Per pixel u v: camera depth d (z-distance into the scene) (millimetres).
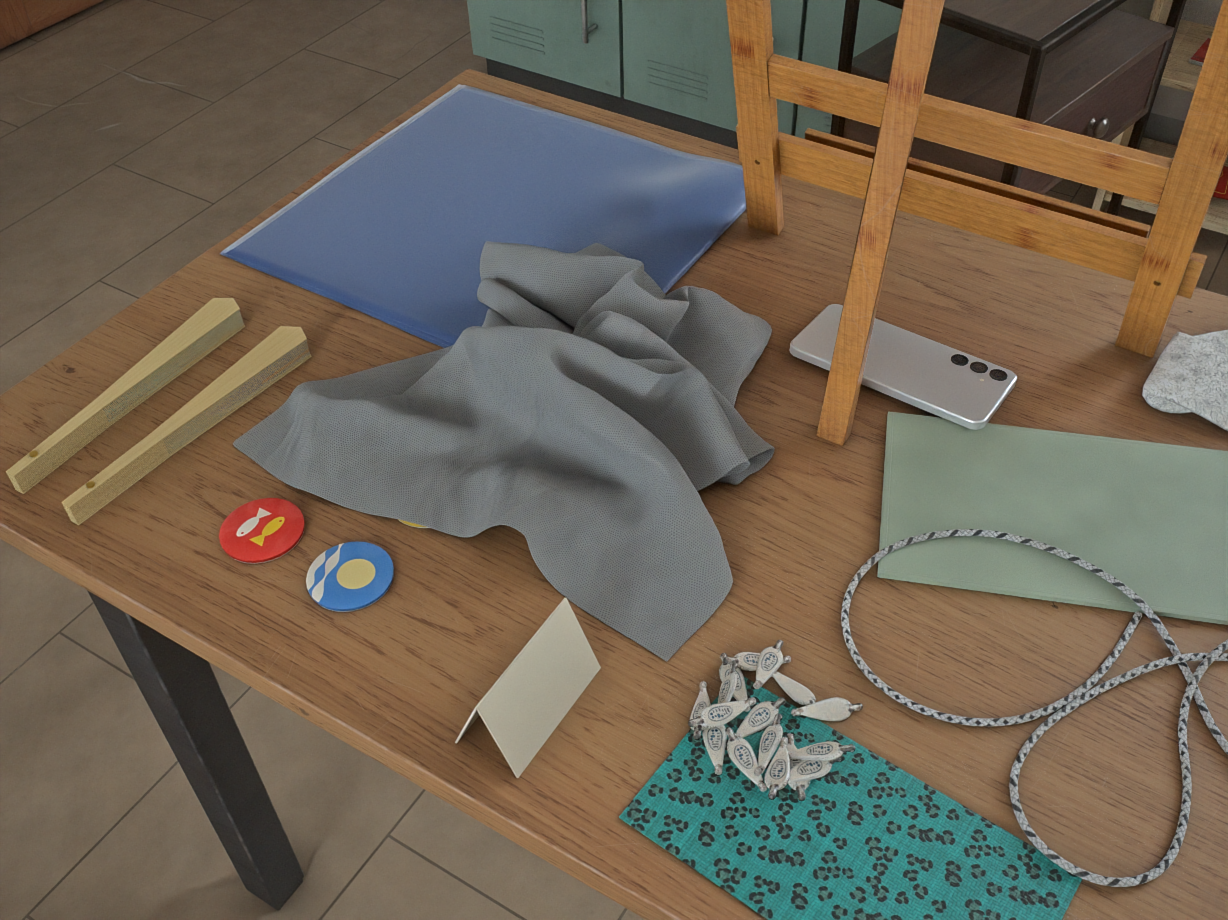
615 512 832
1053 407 920
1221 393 897
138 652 1061
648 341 881
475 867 1460
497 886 1442
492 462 875
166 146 2638
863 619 782
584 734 725
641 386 858
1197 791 693
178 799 1530
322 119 2709
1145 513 836
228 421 923
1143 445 883
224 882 1451
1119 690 741
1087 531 826
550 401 855
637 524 823
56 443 882
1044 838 674
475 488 857
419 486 861
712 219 1084
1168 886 653
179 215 2450
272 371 948
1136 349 960
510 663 762
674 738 723
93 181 2544
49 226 2430
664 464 818
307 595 803
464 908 1424
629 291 901
